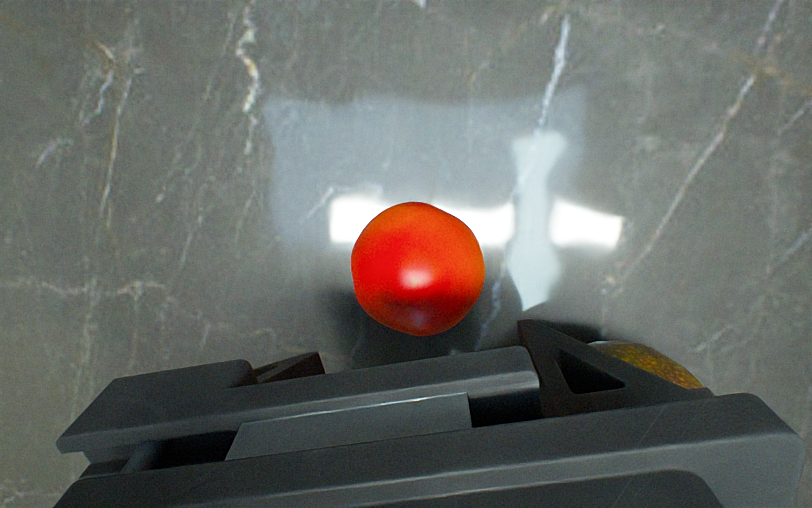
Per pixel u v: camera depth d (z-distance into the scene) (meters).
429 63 0.199
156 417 0.077
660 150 0.194
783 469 0.054
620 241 0.199
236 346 0.217
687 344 0.200
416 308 0.158
